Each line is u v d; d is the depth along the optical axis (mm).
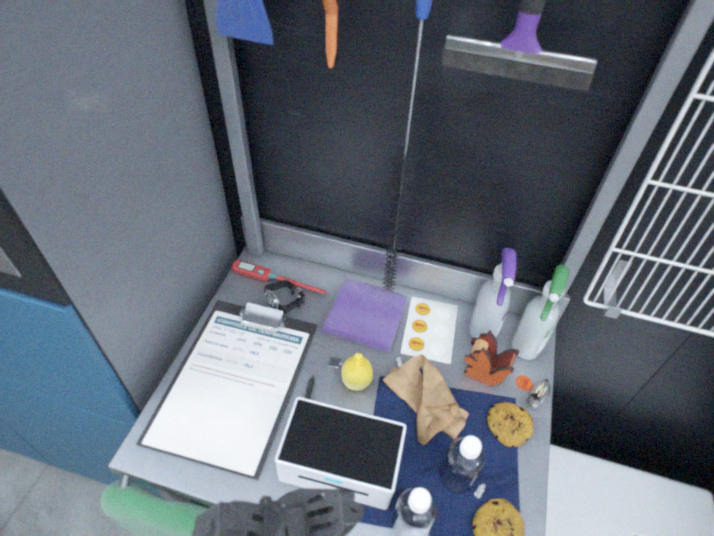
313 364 1017
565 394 1319
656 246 915
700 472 1400
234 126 939
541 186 894
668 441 1338
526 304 1091
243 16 745
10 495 1571
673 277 953
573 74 666
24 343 871
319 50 829
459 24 738
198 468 872
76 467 1465
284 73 878
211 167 1045
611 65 719
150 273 921
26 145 603
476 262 1071
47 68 606
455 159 905
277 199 1105
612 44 699
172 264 988
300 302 1101
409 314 1108
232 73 861
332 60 768
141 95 780
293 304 1083
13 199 604
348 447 806
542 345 1013
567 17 691
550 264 1017
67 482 1603
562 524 1194
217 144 1040
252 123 976
